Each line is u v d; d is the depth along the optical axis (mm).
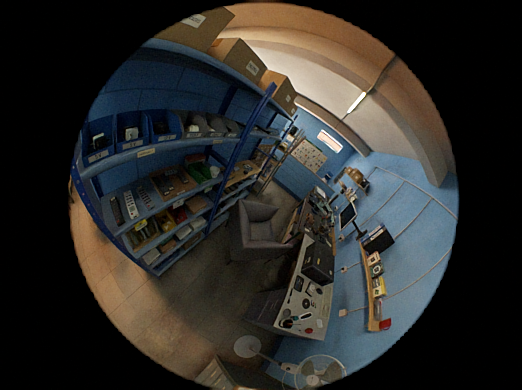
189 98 463
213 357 452
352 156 3703
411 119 312
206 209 1058
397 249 633
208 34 95
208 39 114
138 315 372
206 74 404
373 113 978
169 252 861
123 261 664
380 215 1161
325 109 2421
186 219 862
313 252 1173
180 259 1225
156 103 319
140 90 189
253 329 967
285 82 590
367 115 1165
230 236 1504
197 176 731
